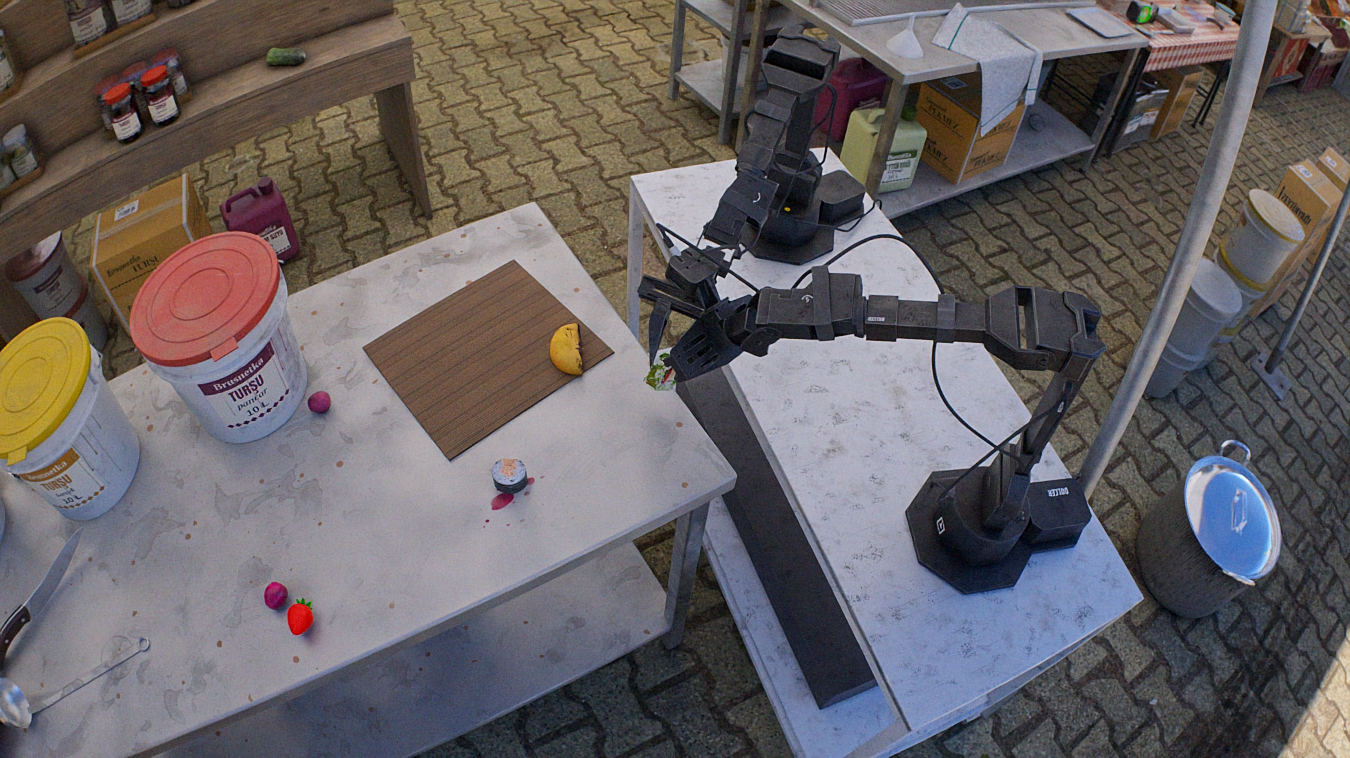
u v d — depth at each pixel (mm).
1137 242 2879
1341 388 2492
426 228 2544
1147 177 3244
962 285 2572
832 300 813
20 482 945
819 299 814
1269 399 2395
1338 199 2195
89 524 927
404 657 1478
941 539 1054
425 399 1132
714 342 928
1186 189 3247
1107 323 2540
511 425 1122
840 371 1249
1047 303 756
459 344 1202
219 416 985
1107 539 1083
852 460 1145
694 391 1789
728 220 1054
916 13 2188
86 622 831
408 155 2470
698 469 1102
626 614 1592
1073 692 1694
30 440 745
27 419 766
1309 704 1624
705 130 3010
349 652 884
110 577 883
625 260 2505
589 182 2744
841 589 1020
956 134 2508
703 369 961
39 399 788
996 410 1226
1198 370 2443
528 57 3321
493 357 1191
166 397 1090
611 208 2660
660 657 1717
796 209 1368
